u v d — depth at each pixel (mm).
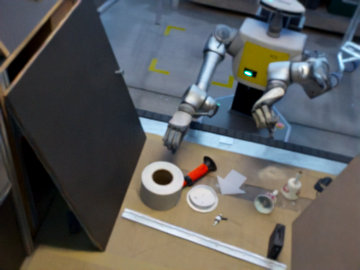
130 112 1686
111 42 3397
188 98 1611
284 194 1709
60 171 1214
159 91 3048
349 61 3442
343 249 1205
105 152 1476
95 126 1415
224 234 1557
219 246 1514
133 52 3338
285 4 1859
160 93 3043
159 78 3151
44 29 1298
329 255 1267
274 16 1958
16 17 1127
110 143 1514
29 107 1092
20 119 1064
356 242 1154
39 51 1147
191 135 1887
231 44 2064
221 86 3173
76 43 1319
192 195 1653
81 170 1322
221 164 1793
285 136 2498
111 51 1545
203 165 1707
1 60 996
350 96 3277
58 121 1213
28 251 1382
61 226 1501
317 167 1848
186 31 3641
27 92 1086
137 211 1581
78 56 1327
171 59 3334
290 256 1526
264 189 1730
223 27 2064
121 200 1584
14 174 1138
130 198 1618
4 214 1160
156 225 1544
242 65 2131
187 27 3687
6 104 1047
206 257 1484
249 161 1824
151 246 1488
